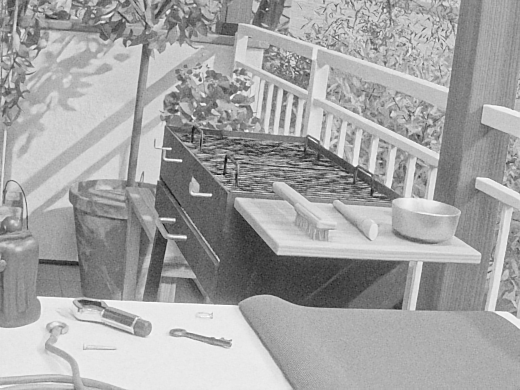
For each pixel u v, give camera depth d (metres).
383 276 1.668
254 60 3.837
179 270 2.515
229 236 1.585
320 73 2.844
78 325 1.149
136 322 1.139
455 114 1.901
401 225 1.424
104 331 1.142
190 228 1.800
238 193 1.574
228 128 2.489
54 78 3.660
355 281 1.657
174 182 1.998
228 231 1.583
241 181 1.734
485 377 1.125
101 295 3.430
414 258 1.383
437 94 2.051
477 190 1.892
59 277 3.661
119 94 3.735
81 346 1.087
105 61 3.695
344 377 1.061
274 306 1.237
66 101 3.690
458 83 1.896
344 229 1.449
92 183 3.627
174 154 2.018
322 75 2.847
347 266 1.647
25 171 3.707
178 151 1.979
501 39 1.838
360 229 1.461
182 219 1.871
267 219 1.450
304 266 1.628
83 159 3.754
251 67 3.548
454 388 1.083
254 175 1.807
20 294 1.107
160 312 1.233
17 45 3.216
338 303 1.658
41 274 3.665
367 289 1.666
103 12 3.403
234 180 1.731
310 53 2.882
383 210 1.605
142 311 1.228
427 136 4.475
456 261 1.401
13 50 3.366
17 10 3.339
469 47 1.857
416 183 4.313
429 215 1.400
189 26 3.472
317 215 1.371
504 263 3.882
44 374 0.977
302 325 1.196
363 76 2.465
